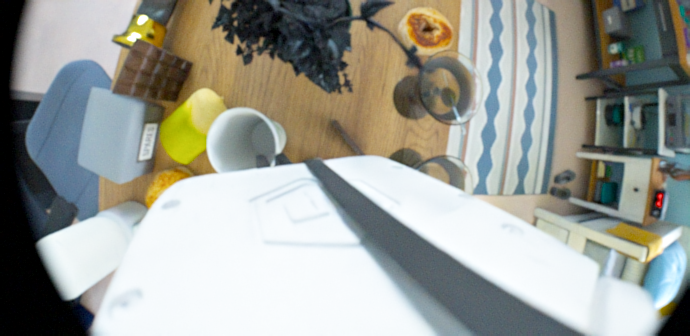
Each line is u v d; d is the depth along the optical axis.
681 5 0.705
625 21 1.260
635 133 1.164
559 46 1.468
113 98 0.202
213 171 0.289
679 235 0.755
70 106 0.421
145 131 0.239
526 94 1.338
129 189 0.252
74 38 0.754
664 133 0.889
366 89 0.346
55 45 0.713
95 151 0.191
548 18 1.454
